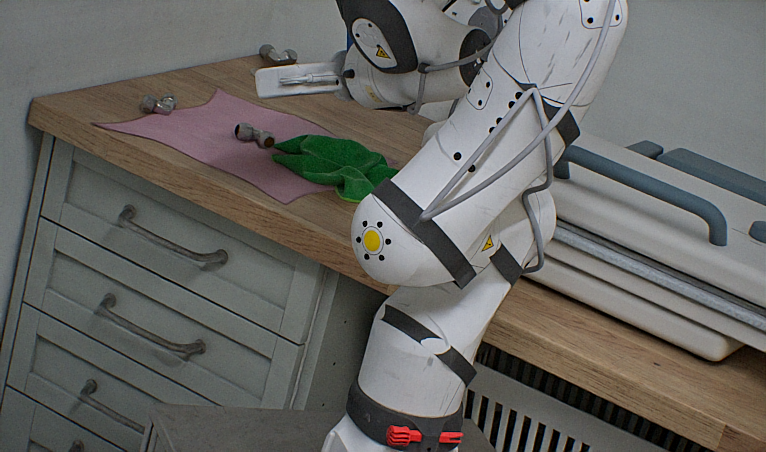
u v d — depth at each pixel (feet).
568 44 5.999
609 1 5.915
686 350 7.969
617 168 7.858
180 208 8.730
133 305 9.009
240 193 8.397
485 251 6.393
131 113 9.009
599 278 8.004
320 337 8.543
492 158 6.191
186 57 9.899
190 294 8.791
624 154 8.652
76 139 8.797
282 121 9.419
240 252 8.634
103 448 9.232
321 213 8.409
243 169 8.672
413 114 7.503
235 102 9.505
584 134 8.788
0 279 9.311
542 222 6.612
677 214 8.053
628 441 8.024
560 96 6.081
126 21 9.345
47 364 9.354
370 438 6.626
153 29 9.559
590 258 8.002
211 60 10.105
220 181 8.473
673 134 9.367
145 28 9.499
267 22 10.418
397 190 6.225
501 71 6.122
